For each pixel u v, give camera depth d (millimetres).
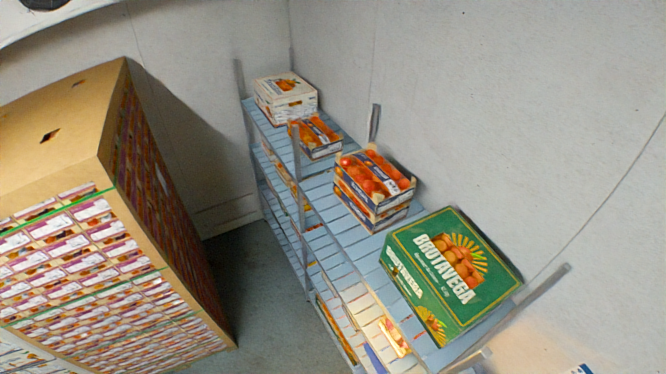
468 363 599
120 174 910
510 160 818
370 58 1281
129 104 1344
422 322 890
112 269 999
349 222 1231
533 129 708
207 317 1572
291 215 1806
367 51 1279
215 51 1797
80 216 792
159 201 1431
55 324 997
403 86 1158
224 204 2712
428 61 980
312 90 1718
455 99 939
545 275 798
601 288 607
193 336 1659
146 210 1130
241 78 2029
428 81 1021
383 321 1227
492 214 956
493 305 746
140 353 1510
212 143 2264
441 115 1029
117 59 1412
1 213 602
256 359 2066
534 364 901
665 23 291
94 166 720
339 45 1467
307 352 2122
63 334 1063
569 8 475
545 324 828
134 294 1155
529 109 697
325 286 1903
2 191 592
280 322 2303
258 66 2032
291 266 2705
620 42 402
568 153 628
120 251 971
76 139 773
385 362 1173
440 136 1073
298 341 2187
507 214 892
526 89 682
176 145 2105
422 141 1180
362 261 1092
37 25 788
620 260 542
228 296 2459
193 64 1779
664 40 308
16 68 1117
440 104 1012
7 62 1059
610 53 434
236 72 1899
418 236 937
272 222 2836
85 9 878
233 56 1886
